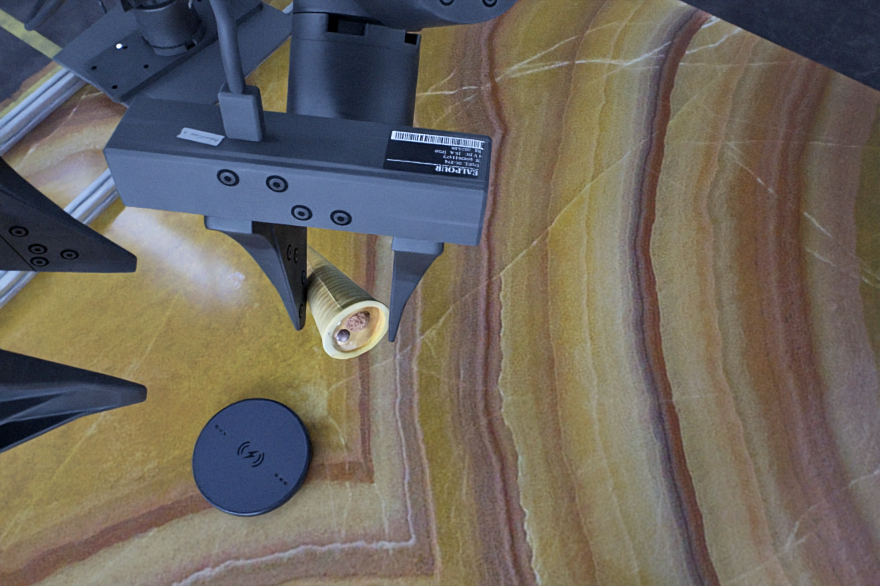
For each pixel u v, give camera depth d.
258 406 0.629
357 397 0.642
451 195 0.232
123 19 0.820
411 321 0.674
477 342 0.664
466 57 0.820
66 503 0.604
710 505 0.595
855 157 0.750
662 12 0.847
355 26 0.304
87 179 0.753
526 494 0.602
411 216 0.241
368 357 0.659
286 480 0.600
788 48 1.837
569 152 0.758
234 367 0.656
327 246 0.712
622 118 0.777
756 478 0.604
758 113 0.778
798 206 0.724
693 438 0.620
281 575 0.576
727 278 0.689
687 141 0.762
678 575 0.571
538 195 0.734
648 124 0.773
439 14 0.240
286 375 0.652
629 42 0.826
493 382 0.646
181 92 0.769
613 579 0.571
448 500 0.601
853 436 0.619
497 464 0.613
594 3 0.855
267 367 0.656
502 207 0.729
